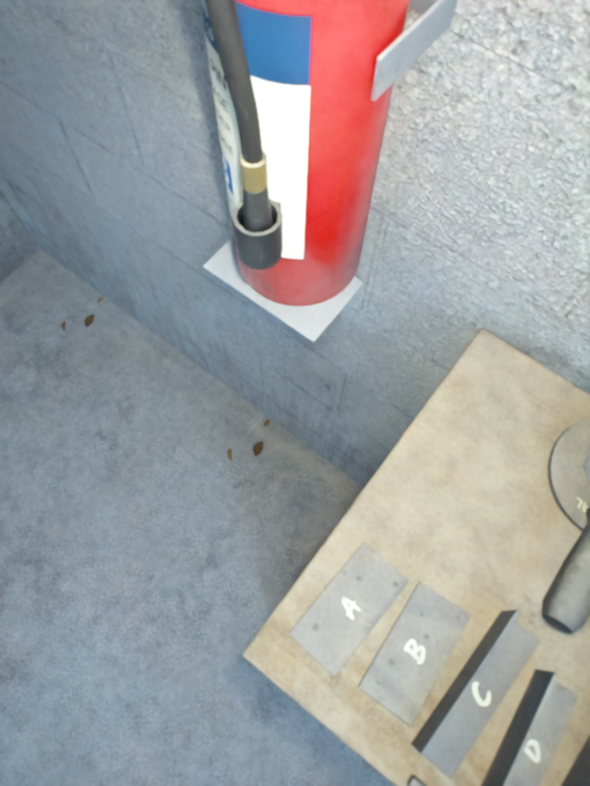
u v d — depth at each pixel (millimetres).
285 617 471
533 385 554
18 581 1352
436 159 490
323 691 450
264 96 353
